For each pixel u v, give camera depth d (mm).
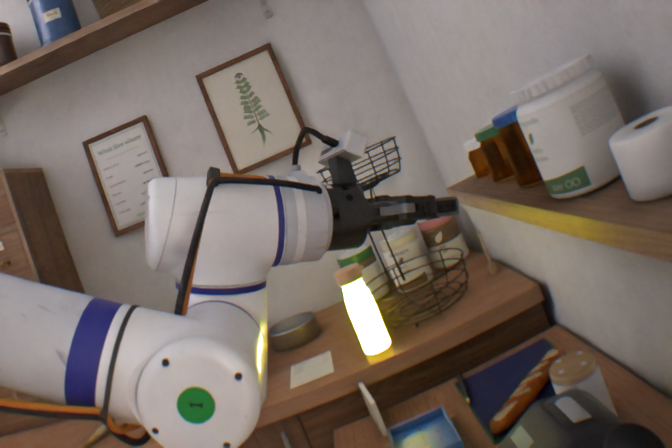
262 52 1876
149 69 1930
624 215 414
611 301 778
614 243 419
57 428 1417
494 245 1387
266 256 575
